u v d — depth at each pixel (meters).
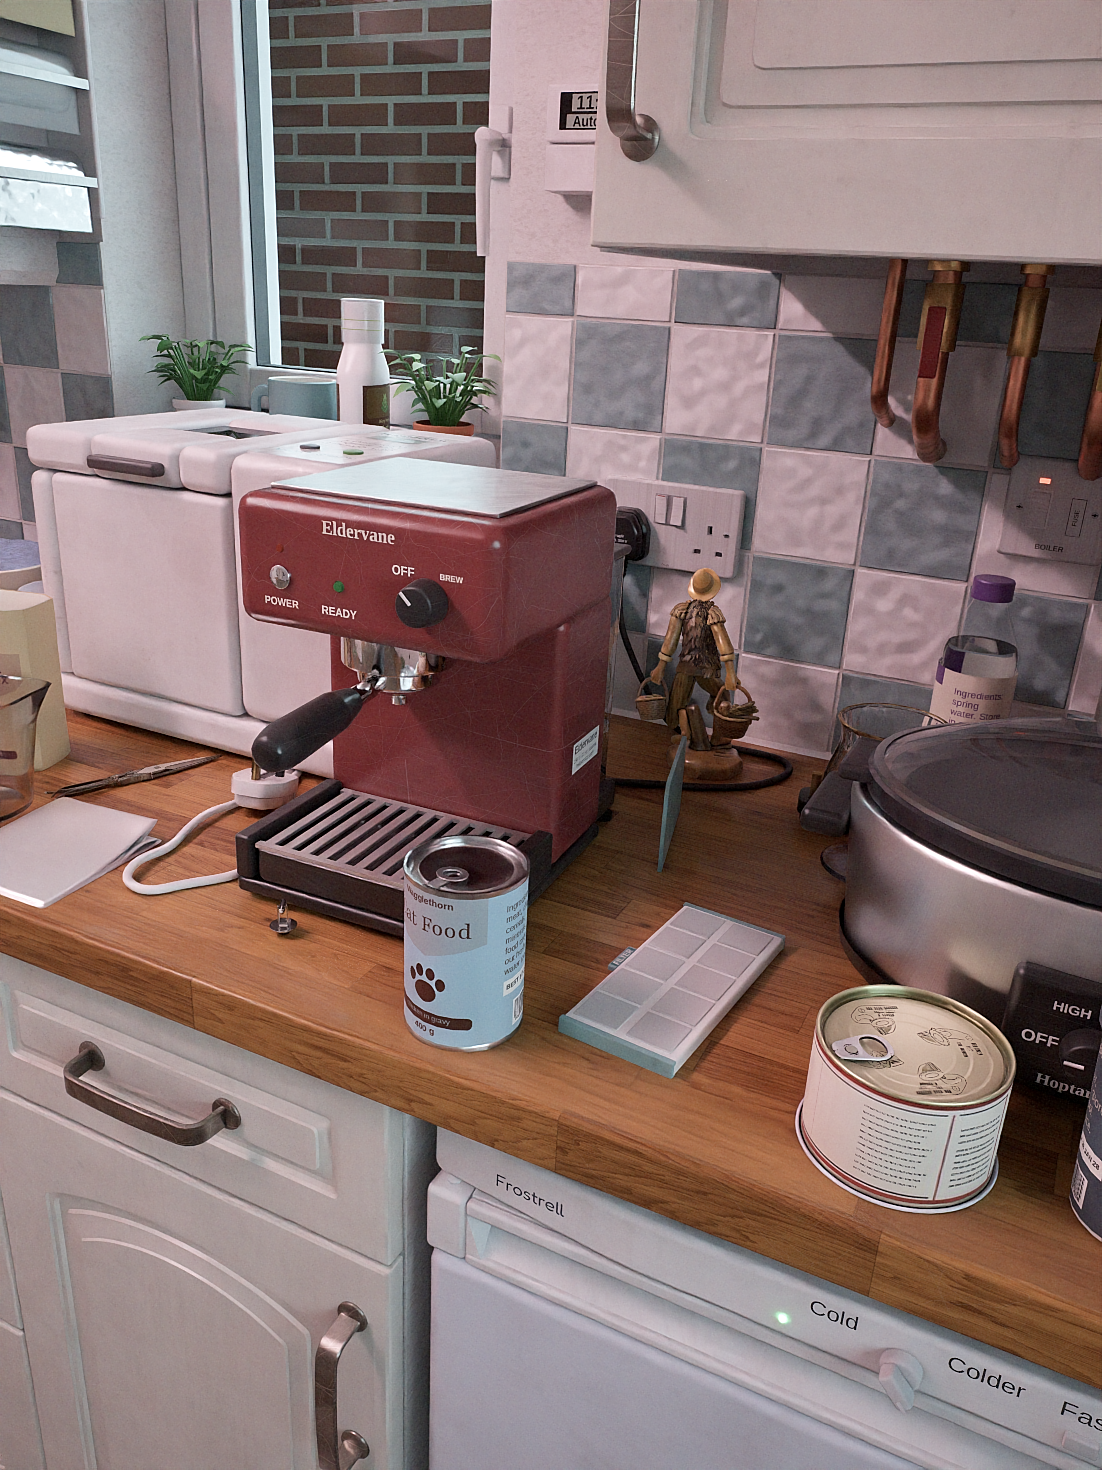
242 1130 0.795
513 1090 0.652
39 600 1.019
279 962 0.761
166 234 1.444
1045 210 0.586
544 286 1.127
